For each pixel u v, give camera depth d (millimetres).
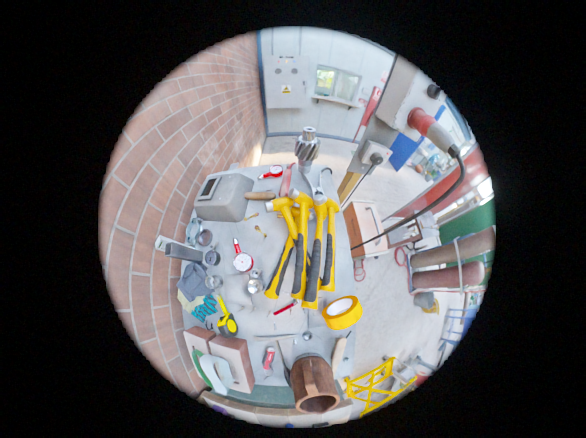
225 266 319
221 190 343
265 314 274
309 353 218
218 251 336
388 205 1461
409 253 1121
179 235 319
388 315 857
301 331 257
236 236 361
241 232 367
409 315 807
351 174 499
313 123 1788
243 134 890
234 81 367
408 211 834
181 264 310
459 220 527
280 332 253
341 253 357
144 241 146
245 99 682
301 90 1000
